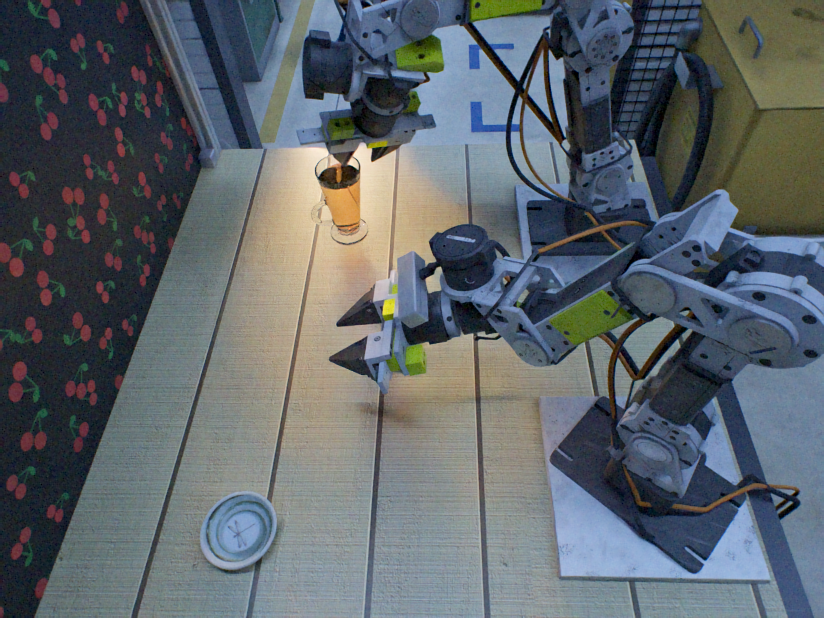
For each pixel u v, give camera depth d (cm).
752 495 76.1
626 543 71.4
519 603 69.5
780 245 44.6
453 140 246.4
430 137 248.3
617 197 95.2
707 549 69.6
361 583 71.7
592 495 74.9
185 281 102.5
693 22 162.1
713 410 63.2
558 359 64.5
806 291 41.6
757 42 147.4
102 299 85.6
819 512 149.2
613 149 84.5
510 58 281.6
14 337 68.2
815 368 173.7
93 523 77.8
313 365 90.8
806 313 41.4
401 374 89.1
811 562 142.4
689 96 169.9
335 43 67.3
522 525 74.9
